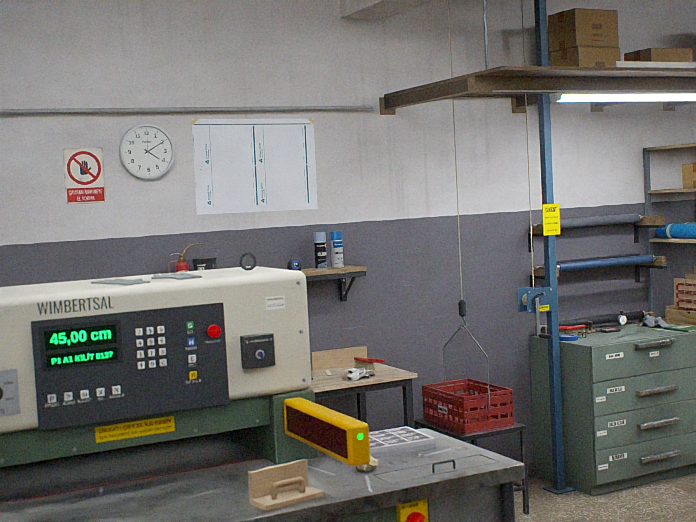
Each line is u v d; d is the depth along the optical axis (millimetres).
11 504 3158
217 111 5302
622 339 5915
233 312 3371
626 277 6579
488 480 3248
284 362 3460
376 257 5754
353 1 5439
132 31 5088
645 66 5084
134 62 5098
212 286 3336
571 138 6339
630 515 5447
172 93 5191
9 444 3100
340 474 3298
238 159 5363
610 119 6471
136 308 3224
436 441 3664
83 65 4987
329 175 5604
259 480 3026
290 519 2943
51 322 3096
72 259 4998
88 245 5030
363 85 5677
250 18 5364
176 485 3271
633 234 6592
